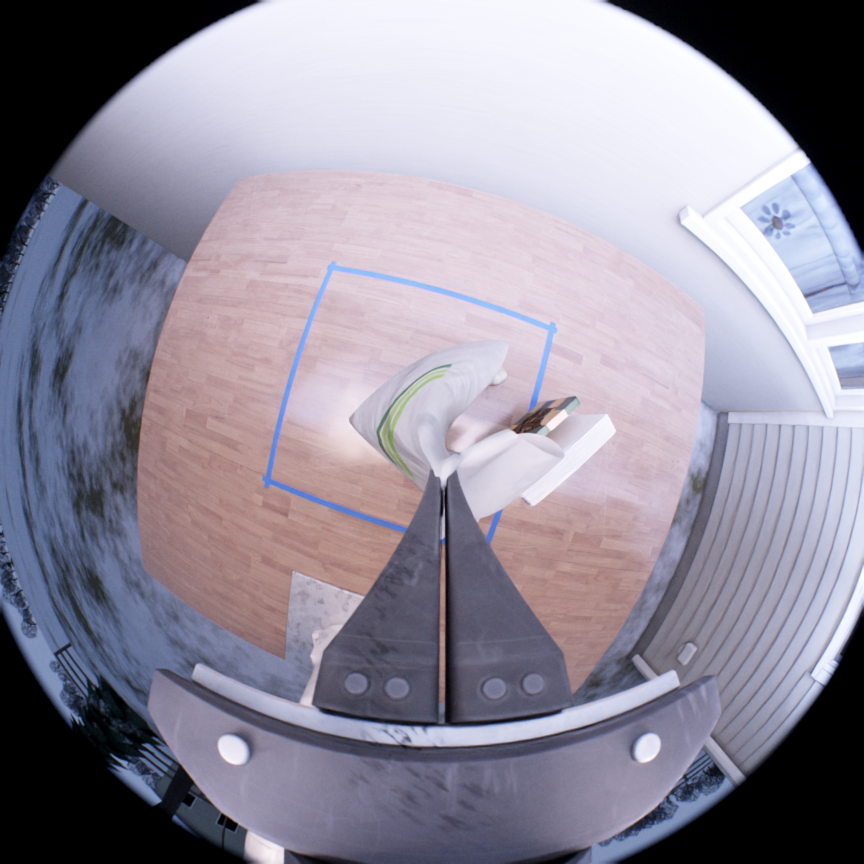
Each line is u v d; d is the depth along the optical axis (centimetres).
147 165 27.8
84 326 122.8
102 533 132.6
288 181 48.8
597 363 52.0
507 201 50.1
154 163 28.9
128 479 131.1
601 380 52.1
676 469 53.3
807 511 46.9
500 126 33.8
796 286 23.2
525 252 50.8
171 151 28.0
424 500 8.4
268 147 41.7
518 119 30.5
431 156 47.5
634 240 52.8
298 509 52.4
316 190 49.2
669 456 53.1
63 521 131.2
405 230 50.2
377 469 52.3
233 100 19.9
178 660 138.9
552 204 53.8
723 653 65.8
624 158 29.5
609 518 53.4
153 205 52.1
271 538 52.7
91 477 130.2
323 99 27.9
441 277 50.9
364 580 53.3
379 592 5.4
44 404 123.3
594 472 52.9
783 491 68.3
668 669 98.8
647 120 16.9
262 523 52.5
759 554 73.8
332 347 51.2
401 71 21.5
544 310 51.4
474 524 7.5
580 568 53.8
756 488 90.3
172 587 53.1
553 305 51.3
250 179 48.3
